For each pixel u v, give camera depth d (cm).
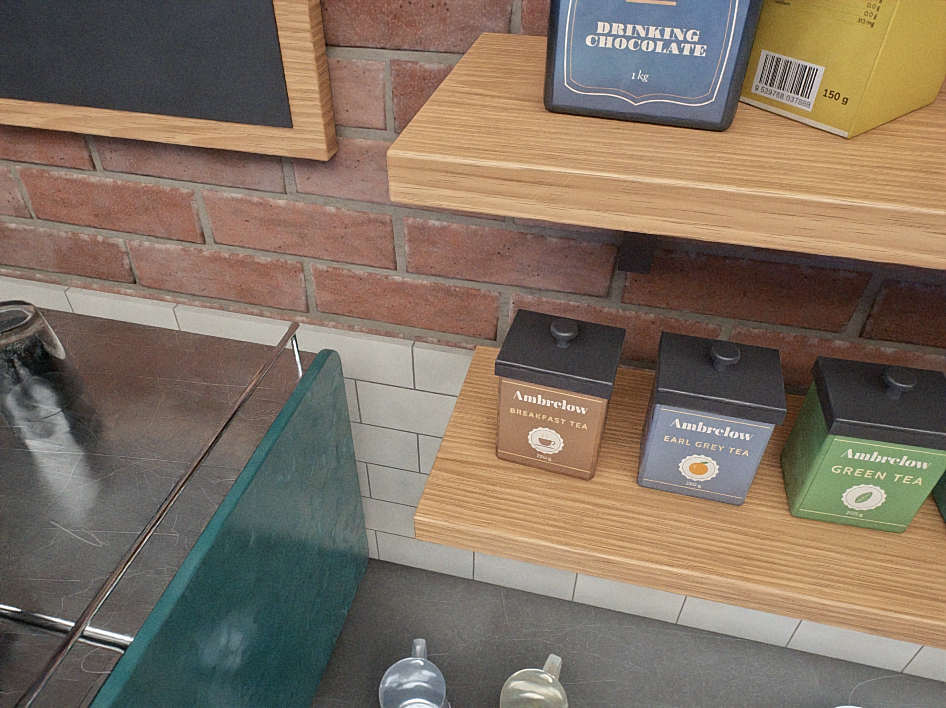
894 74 38.2
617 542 56.0
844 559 55.0
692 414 53.6
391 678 83.9
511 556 57.9
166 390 70.1
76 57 63.1
